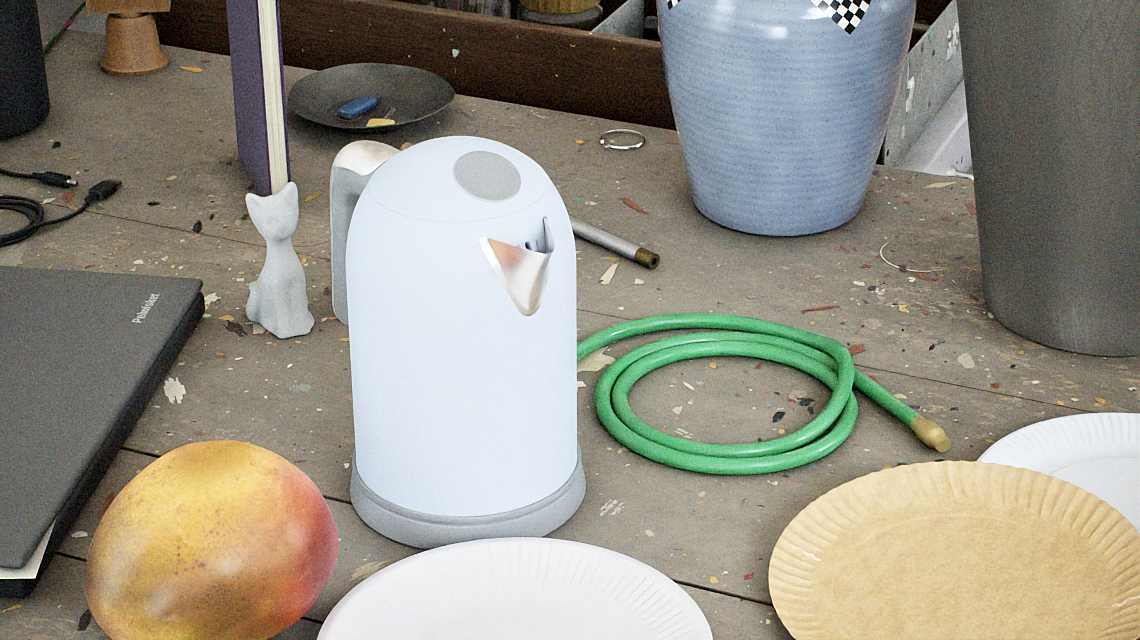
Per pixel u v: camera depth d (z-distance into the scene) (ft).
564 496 4.816
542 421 4.684
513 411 4.625
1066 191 5.278
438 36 6.967
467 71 6.981
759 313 5.665
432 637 4.481
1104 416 5.136
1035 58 5.167
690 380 5.372
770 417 5.222
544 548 4.663
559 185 6.328
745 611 4.559
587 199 6.248
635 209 6.192
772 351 5.427
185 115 6.767
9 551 4.564
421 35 6.990
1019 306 5.513
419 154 4.573
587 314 5.662
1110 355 5.457
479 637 4.480
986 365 5.432
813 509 4.760
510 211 4.490
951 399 5.291
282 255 5.490
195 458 4.334
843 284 5.801
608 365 5.436
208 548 4.229
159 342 5.324
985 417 5.219
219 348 5.515
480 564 4.639
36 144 6.584
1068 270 5.374
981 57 5.307
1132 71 5.072
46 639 4.482
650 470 5.023
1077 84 5.136
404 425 4.643
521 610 4.559
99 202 6.240
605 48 6.754
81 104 6.843
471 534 4.718
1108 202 5.249
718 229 6.082
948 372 5.403
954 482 4.831
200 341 5.546
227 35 7.282
